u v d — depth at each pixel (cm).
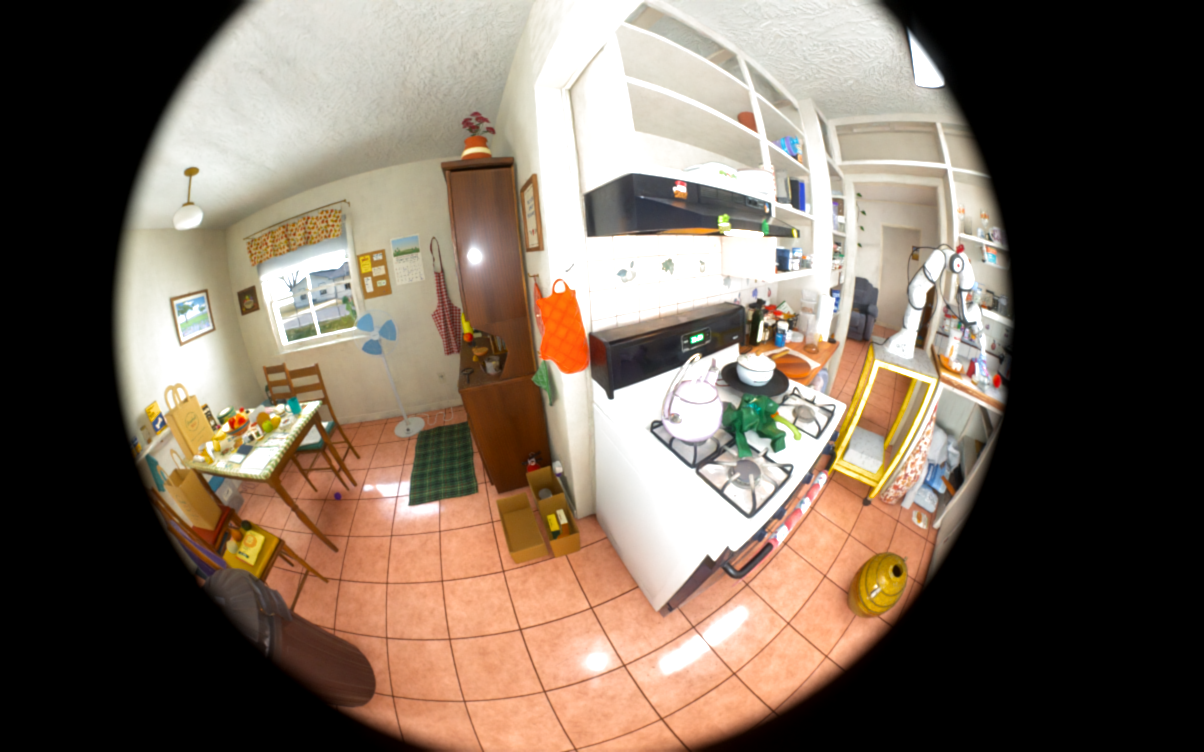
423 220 197.5
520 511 127.4
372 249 186.0
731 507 39.3
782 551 65.2
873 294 227.1
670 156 88.7
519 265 115.0
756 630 32.4
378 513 112.5
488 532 112.3
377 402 215.6
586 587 79.0
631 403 83.9
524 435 136.8
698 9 41.1
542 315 82.8
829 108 68.8
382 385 214.7
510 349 122.9
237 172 58.0
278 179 100.6
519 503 127.3
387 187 177.3
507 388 126.5
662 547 56.0
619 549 90.4
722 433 63.6
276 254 138.0
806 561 51.8
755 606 44.6
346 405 202.7
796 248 103.3
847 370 188.7
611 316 95.4
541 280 96.1
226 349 109.1
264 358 154.0
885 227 218.3
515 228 110.2
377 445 179.4
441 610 61.3
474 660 38.5
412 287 207.7
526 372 128.7
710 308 101.2
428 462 165.9
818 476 48.0
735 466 48.7
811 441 47.2
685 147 90.2
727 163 100.9
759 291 131.2
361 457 161.3
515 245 112.1
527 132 80.1
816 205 98.8
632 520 74.1
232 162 47.1
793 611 31.0
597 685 28.6
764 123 88.0
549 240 79.6
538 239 84.1
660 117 68.1
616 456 80.3
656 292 100.5
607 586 78.3
